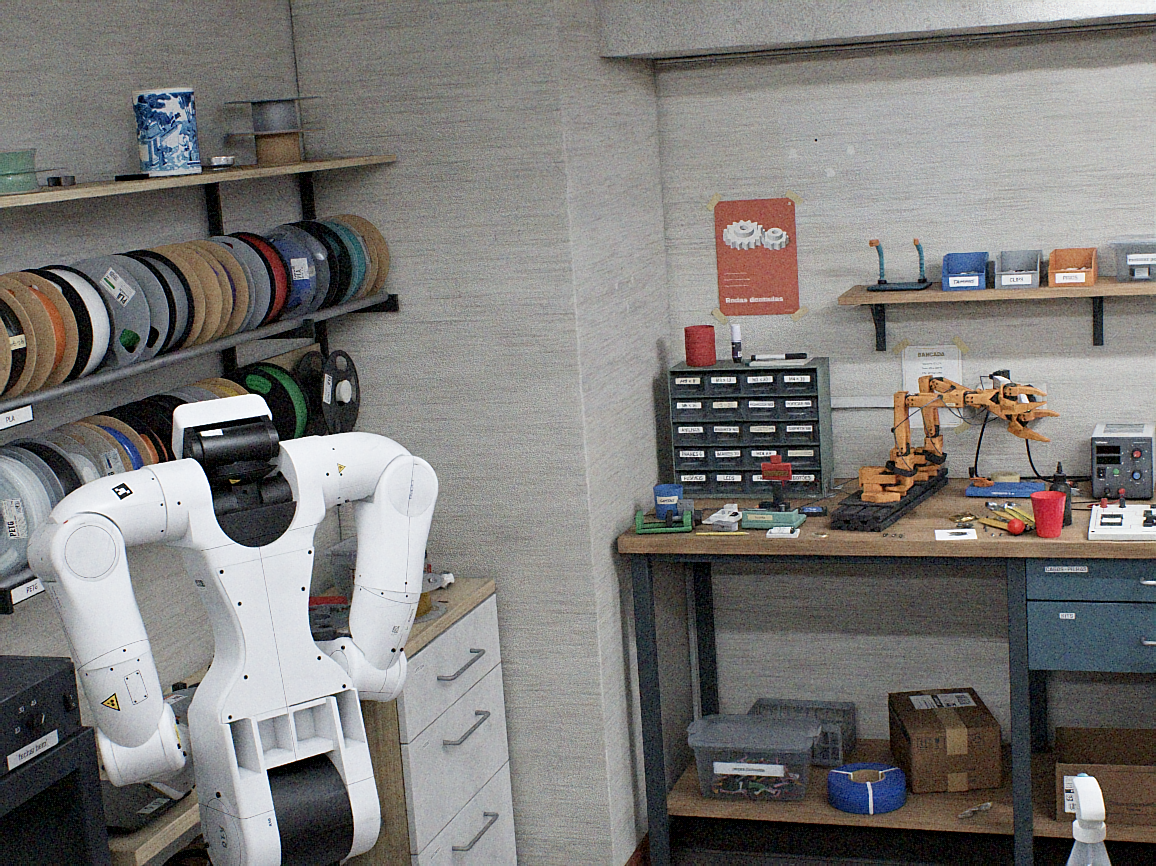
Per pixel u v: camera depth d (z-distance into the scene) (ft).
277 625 7.747
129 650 7.261
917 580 15.248
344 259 12.467
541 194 12.924
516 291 13.126
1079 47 14.030
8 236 10.002
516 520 13.479
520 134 12.886
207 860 10.363
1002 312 14.602
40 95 10.299
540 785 13.847
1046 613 12.893
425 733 12.250
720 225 15.161
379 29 13.060
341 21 13.138
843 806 14.016
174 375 11.661
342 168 13.360
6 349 8.781
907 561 13.158
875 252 14.823
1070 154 14.204
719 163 15.078
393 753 12.018
